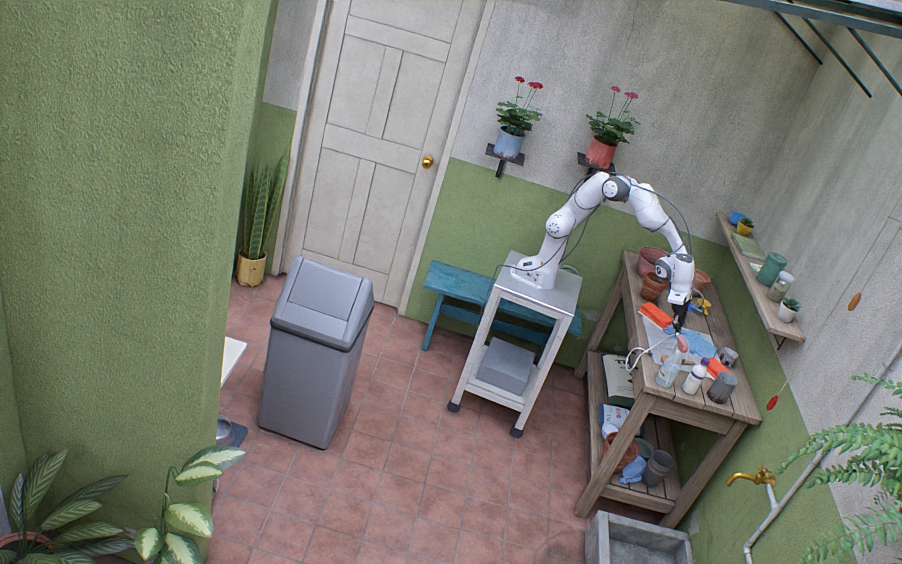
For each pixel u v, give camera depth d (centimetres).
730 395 282.5
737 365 304.5
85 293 176.5
